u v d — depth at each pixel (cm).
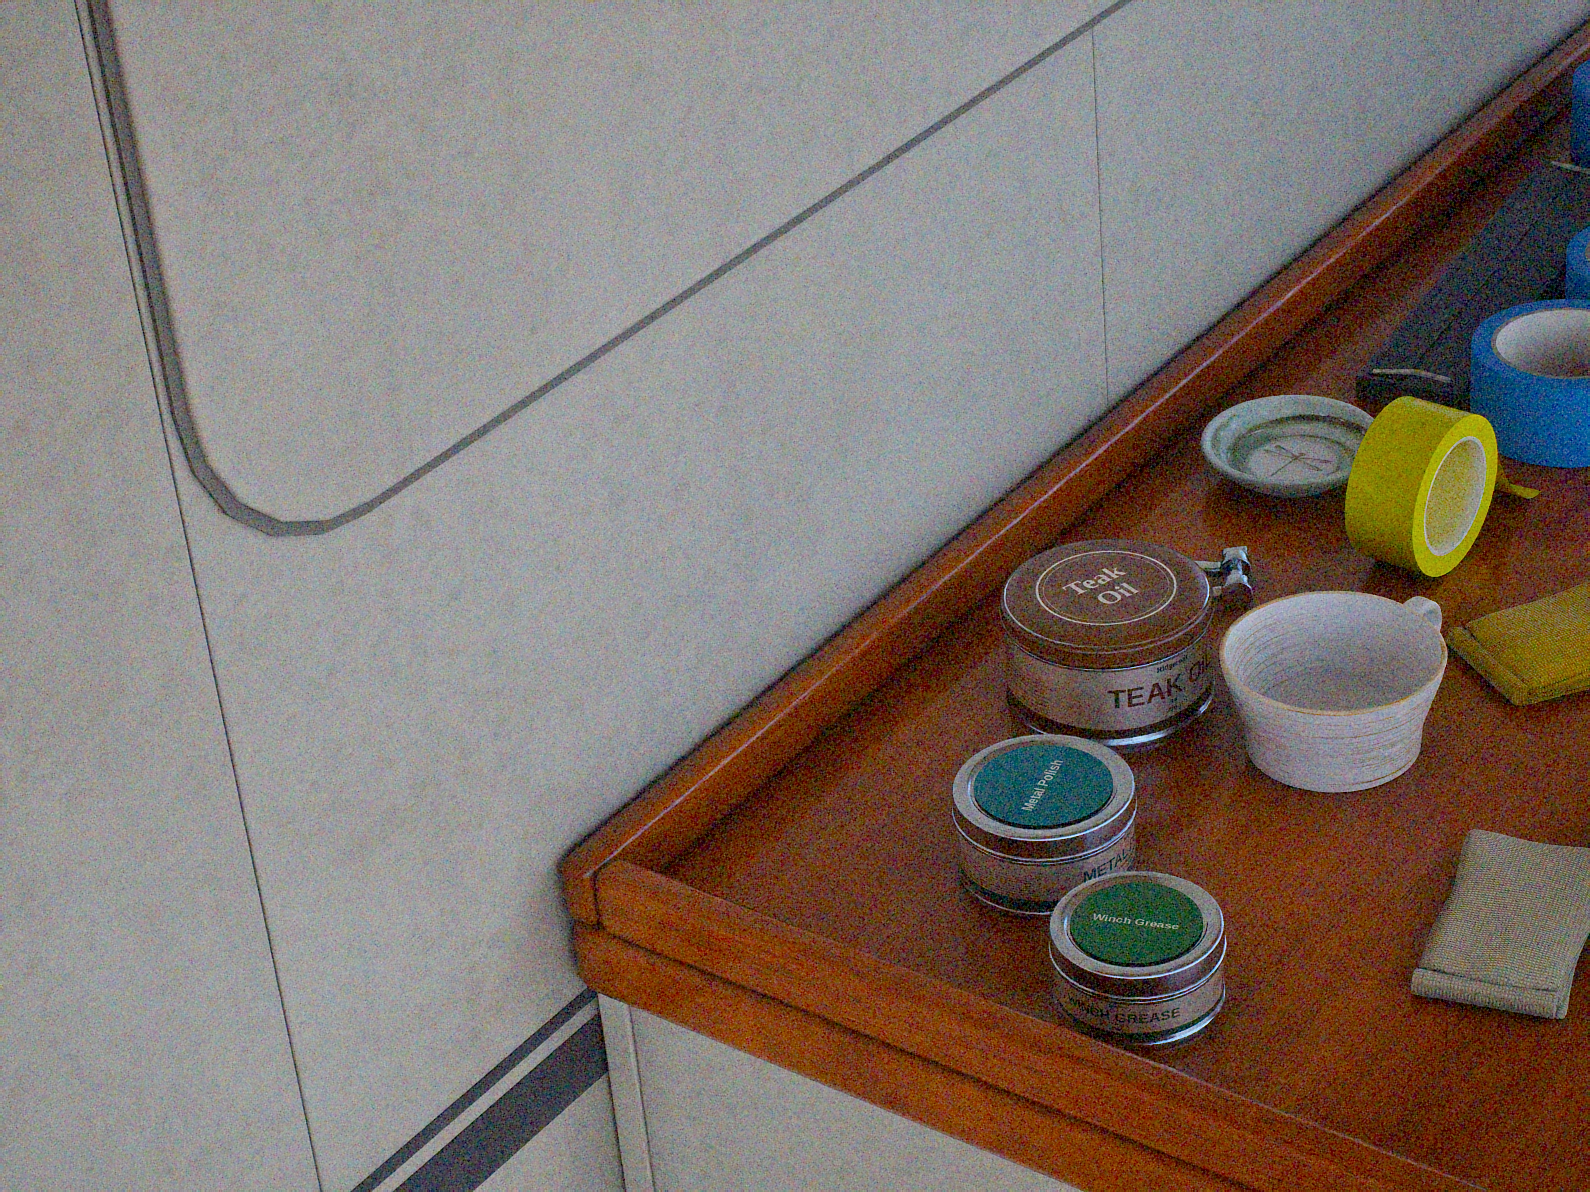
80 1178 132.7
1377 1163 130.9
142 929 131.9
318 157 128.1
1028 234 172.7
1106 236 179.2
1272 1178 133.8
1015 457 177.3
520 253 139.2
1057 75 171.0
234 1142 139.8
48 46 116.7
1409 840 154.1
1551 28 219.1
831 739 165.0
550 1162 158.9
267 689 134.3
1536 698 162.4
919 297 165.8
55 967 128.5
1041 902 150.9
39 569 122.6
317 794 138.4
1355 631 162.7
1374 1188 130.6
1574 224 201.6
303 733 136.7
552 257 141.0
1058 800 151.3
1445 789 157.2
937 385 169.2
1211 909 144.4
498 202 137.3
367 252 131.6
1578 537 174.8
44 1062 129.4
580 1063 158.6
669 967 151.4
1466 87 210.8
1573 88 211.1
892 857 156.3
